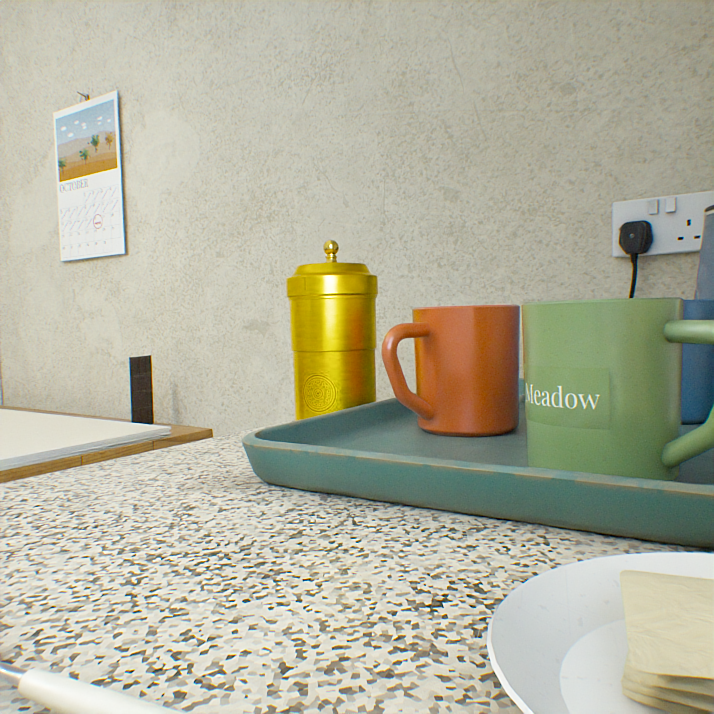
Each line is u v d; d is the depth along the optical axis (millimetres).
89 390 1936
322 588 247
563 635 191
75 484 416
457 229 1226
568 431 340
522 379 707
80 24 1851
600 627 199
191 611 231
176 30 1628
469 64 1192
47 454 1276
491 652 163
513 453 433
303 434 458
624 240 1024
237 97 1525
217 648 205
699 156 991
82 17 1843
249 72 1499
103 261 1858
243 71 1509
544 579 208
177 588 251
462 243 1222
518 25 1137
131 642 210
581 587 210
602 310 327
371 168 1327
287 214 1460
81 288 1927
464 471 320
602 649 188
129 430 1480
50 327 2034
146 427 1515
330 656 198
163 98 1671
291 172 1446
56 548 299
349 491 363
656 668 140
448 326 487
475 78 1188
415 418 578
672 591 174
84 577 264
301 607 232
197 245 1633
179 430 1585
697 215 989
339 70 1356
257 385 1545
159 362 1745
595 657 183
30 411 2002
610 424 330
